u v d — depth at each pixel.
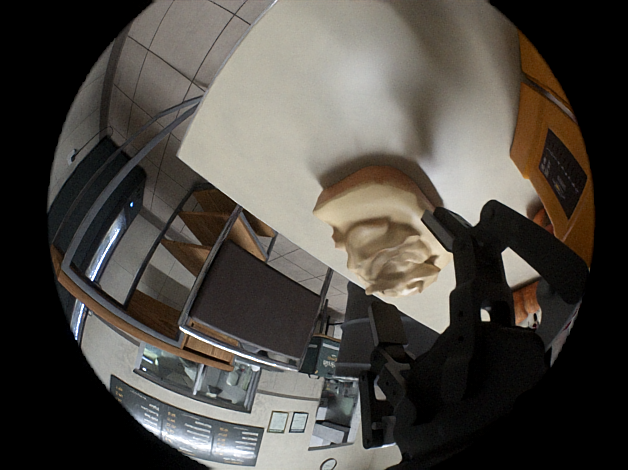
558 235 0.060
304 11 0.077
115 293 1.255
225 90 0.119
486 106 0.092
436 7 0.059
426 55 0.083
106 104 0.828
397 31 0.078
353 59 0.095
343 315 2.774
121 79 0.729
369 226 0.134
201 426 1.156
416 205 0.125
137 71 0.710
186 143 0.157
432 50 0.080
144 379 1.077
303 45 0.093
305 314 0.610
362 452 2.082
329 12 0.076
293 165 0.158
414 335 0.873
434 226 0.106
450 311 0.068
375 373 0.112
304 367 1.991
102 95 0.709
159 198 1.580
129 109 0.913
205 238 1.349
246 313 0.491
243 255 0.525
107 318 0.355
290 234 0.225
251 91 0.118
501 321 0.064
